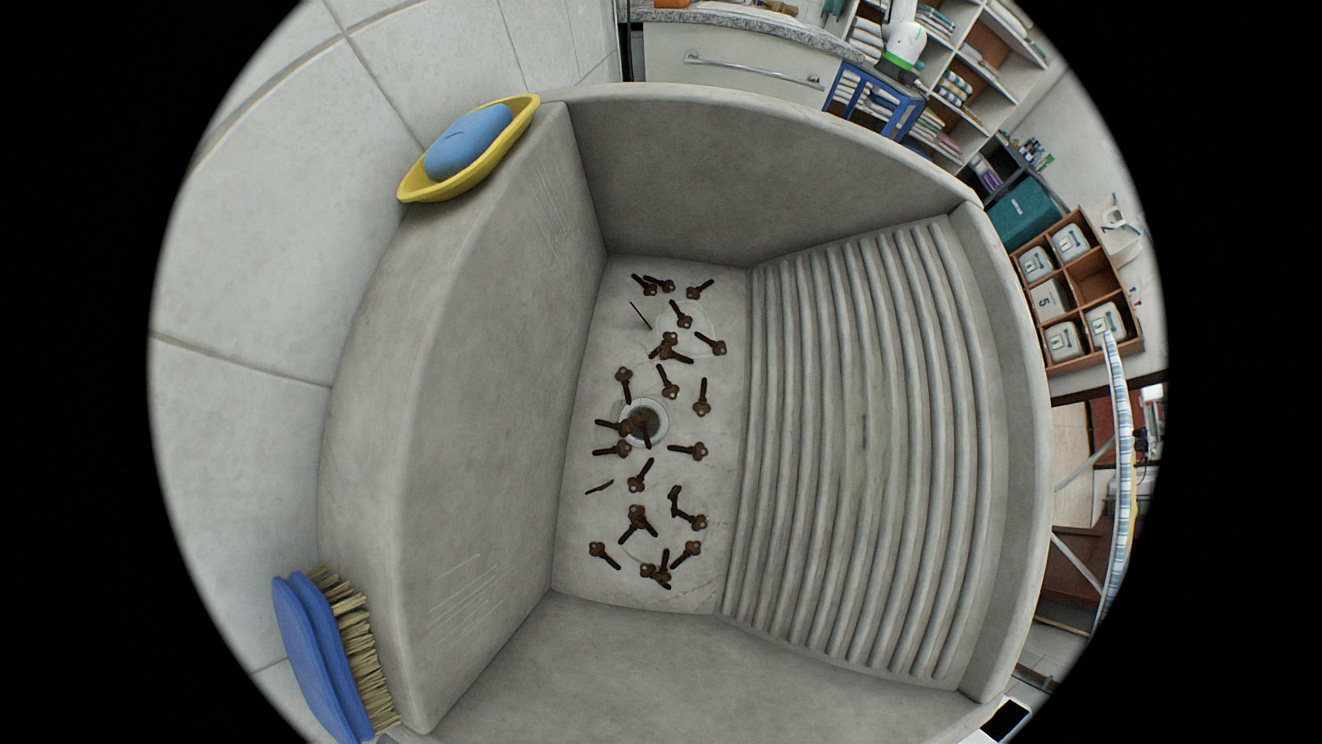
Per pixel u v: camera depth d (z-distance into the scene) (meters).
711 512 0.305
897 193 0.190
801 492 0.246
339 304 0.099
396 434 0.090
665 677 0.155
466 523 0.135
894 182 0.179
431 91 0.103
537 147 0.153
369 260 0.115
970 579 0.095
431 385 0.109
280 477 0.057
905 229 0.219
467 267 0.123
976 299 0.153
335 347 0.100
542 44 0.185
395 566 0.074
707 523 0.301
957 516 0.127
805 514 0.238
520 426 0.209
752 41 0.331
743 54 0.369
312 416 0.084
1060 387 0.586
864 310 0.245
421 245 0.119
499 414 0.176
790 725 0.087
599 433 0.333
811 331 0.293
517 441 0.205
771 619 0.215
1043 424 0.081
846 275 0.272
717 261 0.394
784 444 0.277
